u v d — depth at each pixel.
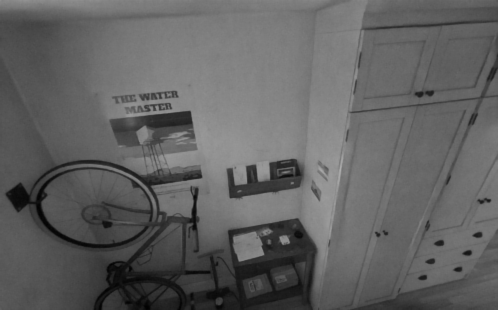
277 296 2.049
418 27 1.025
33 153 1.314
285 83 1.529
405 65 1.105
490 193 1.676
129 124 1.459
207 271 1.736
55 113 1.355
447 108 1.257
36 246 1.253
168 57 1.333
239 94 1.505
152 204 1.362
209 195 1.822
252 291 2.088
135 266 2.015
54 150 1.448
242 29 1.338
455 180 1.551
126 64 1.309
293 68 1.495
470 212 1.736
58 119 1.372
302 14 1.361
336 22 1.172
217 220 1.952
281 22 1.360
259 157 1.749
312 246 1.810
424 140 1.340
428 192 1.555
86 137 1.449
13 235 1.126
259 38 1.377
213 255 2.133
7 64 1.207
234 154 1.698
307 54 1.471
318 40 1.375
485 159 1.512
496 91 1.267
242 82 1.474
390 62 1.084
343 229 1.564
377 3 0.953
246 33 1.352
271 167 1.796
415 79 1.141
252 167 1.763
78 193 1.608
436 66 1.129
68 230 1.524
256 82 1.491
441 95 1.212
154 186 1.693
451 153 1.418
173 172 1.668
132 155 1.552
